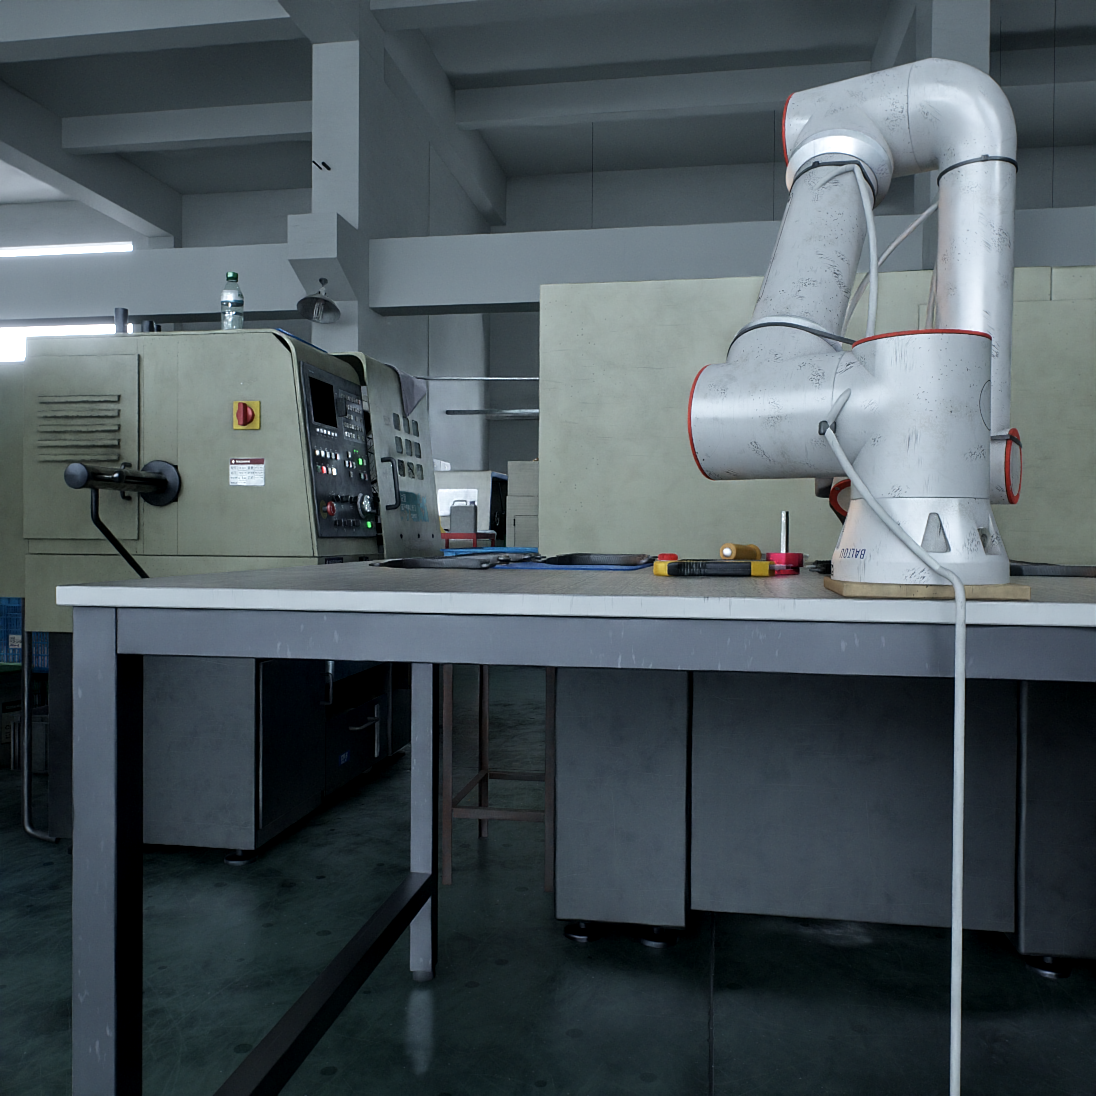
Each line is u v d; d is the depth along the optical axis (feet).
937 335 2.677
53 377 8.820
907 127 3.463
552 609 2.767
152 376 8.693
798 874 6.908
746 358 3.065
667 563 3.949
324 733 10.108
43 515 8.852
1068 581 3.743
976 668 2.616
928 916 6.764
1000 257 3.343
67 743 8.982
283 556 8.676
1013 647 2.601
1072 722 6.534
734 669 2.719
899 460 2.716
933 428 2.681
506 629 2.823
